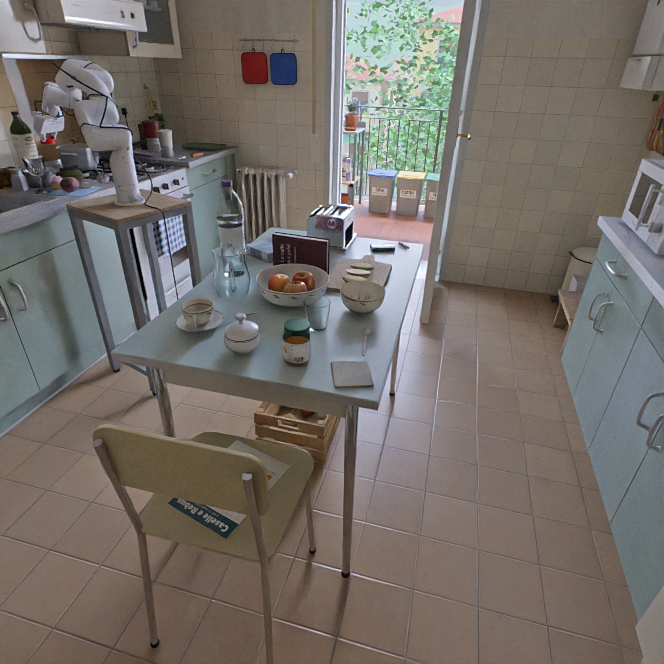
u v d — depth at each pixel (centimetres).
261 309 138.8
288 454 130.8
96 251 226.1
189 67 326.2
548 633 134.2
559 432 209.0
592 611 140.0
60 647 127.7
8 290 183.3
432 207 495.5
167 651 127.5
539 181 303.7
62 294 209.8
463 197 321.1
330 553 154.2
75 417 209.1
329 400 105.6
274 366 112.9
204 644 129.2
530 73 276.3
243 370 111.1
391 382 224.7
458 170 313.3
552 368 253.9
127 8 235.9
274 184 339.8
